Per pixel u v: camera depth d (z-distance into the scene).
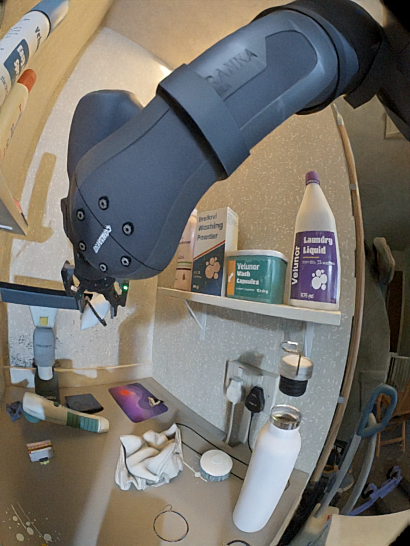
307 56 0.059
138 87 0.679
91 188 0.098
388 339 0.521
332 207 0.340
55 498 0.150
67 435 0.326
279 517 0.185
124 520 0.175
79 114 0.137
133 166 0.095
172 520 0.198
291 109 0.081
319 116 0.348
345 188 0.313
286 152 0.432
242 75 0.072
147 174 0.097
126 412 0.508
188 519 0.204
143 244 0.116
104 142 0.095
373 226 1.932
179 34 0.579
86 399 0.483
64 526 0.106
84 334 0.603
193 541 0.157
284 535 0.349
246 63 0.068
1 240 0.343
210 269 0.467
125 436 0.326
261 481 0.179
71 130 0.148
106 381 0.644
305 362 0.207
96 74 0.519
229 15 0.441
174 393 0.680
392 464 0.479
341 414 0.289
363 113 0.630
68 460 0.256
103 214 0.102
